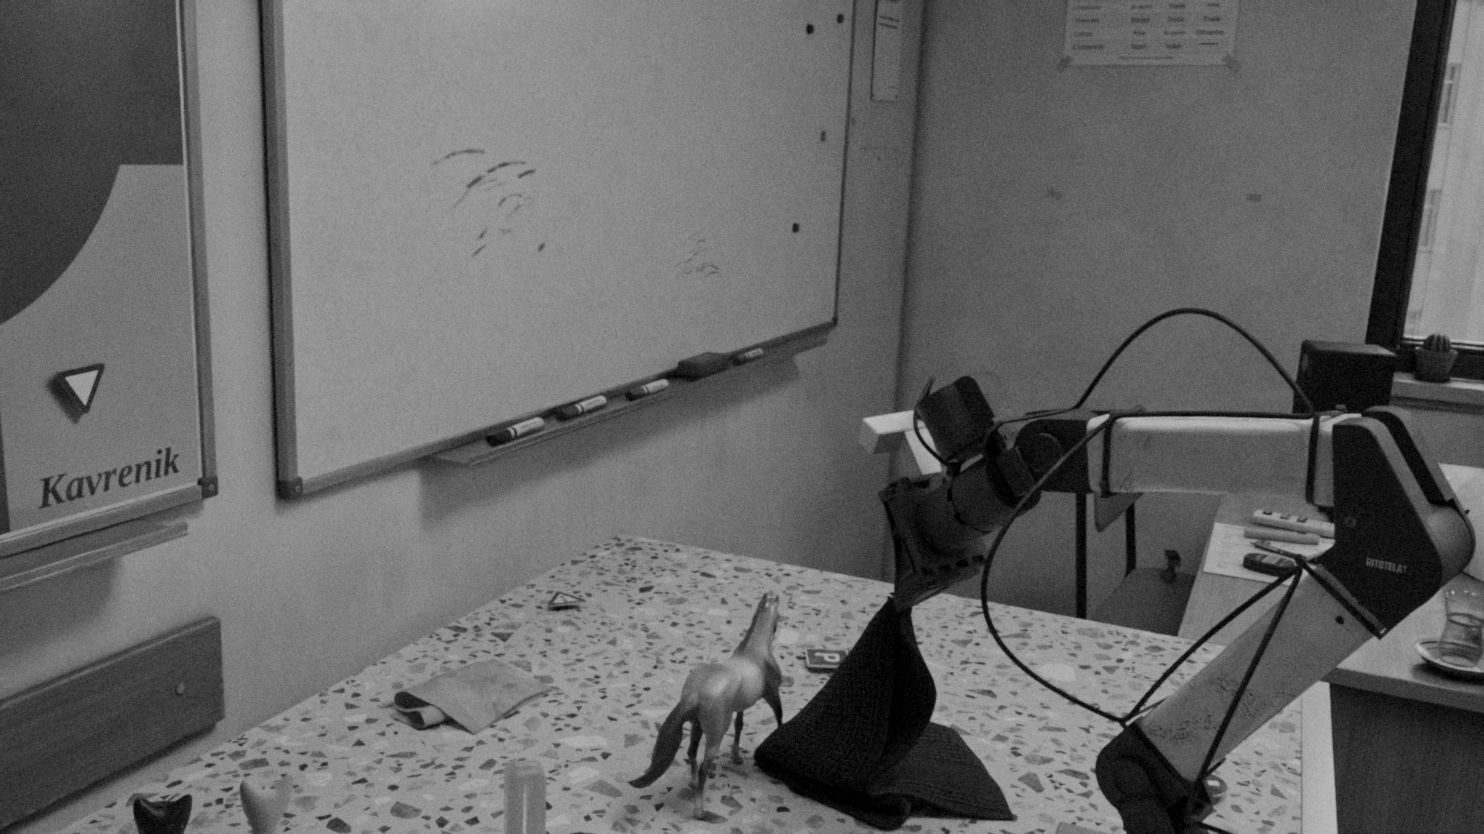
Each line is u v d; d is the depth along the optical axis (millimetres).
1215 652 1541
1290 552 2018
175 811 890
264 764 1166
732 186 2394
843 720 1189
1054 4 3253
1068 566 3499
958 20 3364
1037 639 1556
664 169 2138
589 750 1221
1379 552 792
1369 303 3070
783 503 2902
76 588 1202
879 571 3697
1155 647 1548
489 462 1802
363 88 1449
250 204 1337
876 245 3280
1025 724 1321
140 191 1192
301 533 1471
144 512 1239
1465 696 1533
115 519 1209
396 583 1645
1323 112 3035
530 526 1924
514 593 1631
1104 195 3284
